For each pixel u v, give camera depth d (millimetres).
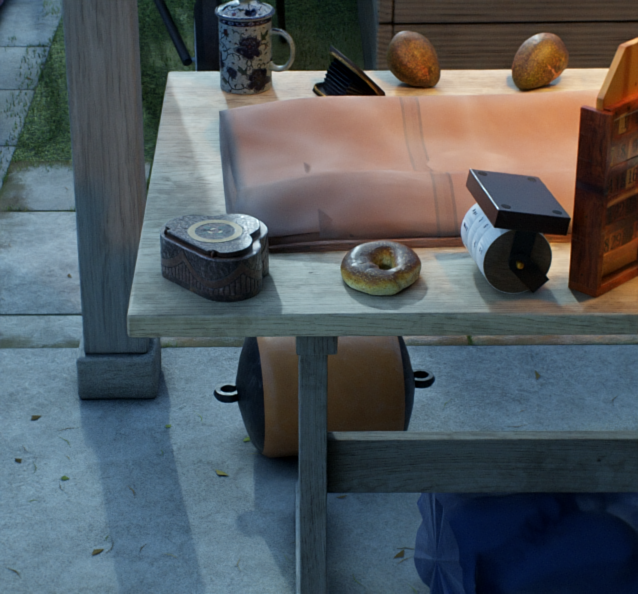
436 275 2225
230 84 2795
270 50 2793
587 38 4474
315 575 2714
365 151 2536
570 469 2706
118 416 3450
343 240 2293
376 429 3225
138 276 2224
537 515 2697
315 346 2206
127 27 3202
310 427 2606
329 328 2140
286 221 2304
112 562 3021
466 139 2576
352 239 2294
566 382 3566
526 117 2606
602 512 2699
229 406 3483
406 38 2804
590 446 2689
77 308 3856
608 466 2704
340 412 3195
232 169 2516
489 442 2685
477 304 2154
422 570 2884
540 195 2185
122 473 3268
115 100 3259
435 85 2833
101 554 3042
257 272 2168
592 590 2697
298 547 2951
